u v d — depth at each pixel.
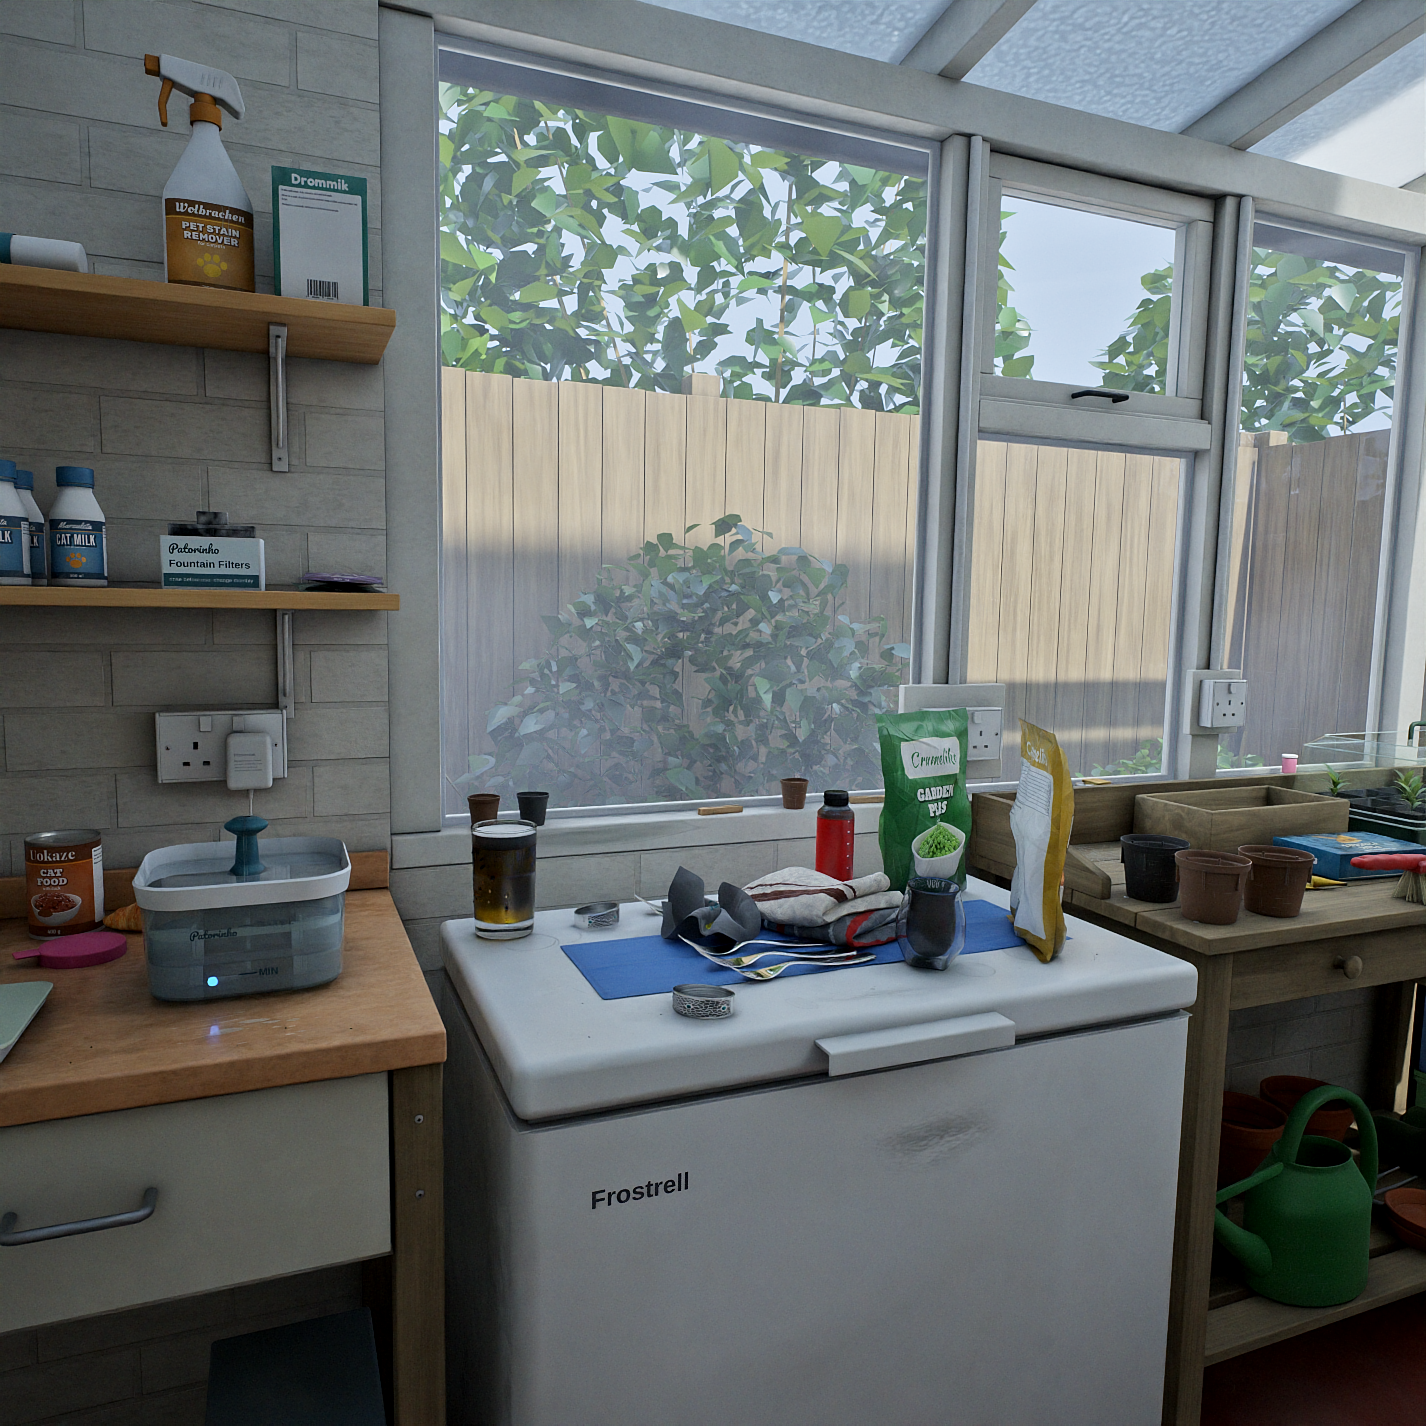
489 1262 1.089
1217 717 1.937
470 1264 1.202
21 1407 1.324
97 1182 0.867
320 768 1.381
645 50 1.451
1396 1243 1.748
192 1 1.238
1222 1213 1.673
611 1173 0.992
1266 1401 1.711
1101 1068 1.215
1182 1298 1.401
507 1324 1.007
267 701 1.348
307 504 1.342
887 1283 1.130
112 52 1.214
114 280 1.059
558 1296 0.985
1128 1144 1.244
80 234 1.220
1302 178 1.931
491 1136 1.060
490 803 1.478
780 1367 1.088
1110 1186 1.240
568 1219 0.980
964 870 1.550
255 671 1.339
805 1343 1.097
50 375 1.223
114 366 1.246
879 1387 1.140
